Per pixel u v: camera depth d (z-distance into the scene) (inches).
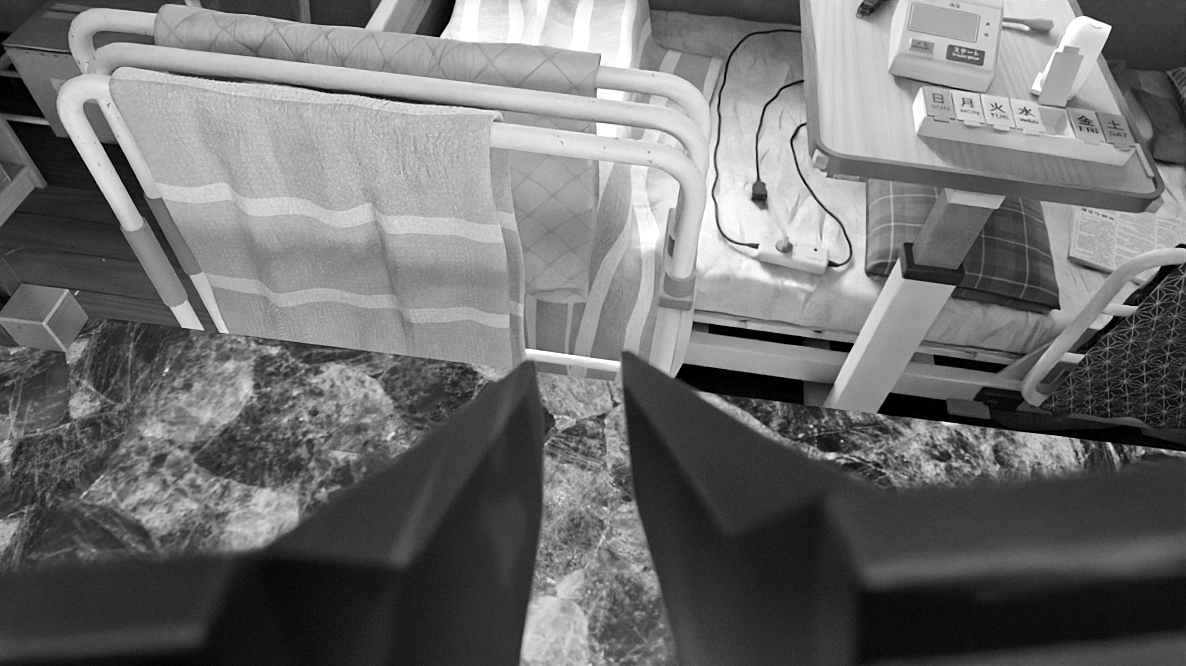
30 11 82.36
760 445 2.94
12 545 19.83
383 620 2.16
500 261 27.07
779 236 51.85
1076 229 53.02
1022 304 47.53
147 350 23.76
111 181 27.45
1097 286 50.48
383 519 2.66
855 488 2.53
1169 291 39.46
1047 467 22.64
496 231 25.90
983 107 35.31
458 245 26.96
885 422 23.35
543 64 25.22
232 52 26.18
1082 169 34.71
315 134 23.80
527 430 3.87
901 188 50.38
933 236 37.43
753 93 61.60
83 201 72.87
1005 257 46.99
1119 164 34.93
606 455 22.25
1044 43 41.15
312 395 23.04
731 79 62.65
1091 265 51.23
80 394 22.69
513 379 4.11
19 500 20.59
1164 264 38.66
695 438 3.08
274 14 78.71
